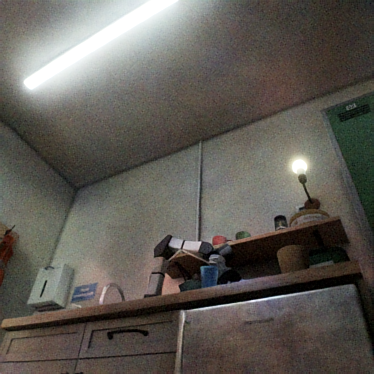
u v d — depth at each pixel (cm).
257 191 211.3
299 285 98.9
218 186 232.8
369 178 125.8
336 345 82.4
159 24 212.6
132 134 278.8
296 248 109.7
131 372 112.2
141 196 272.3
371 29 199.4
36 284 249.5
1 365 147.2
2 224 250.1
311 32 205.3
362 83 221.8
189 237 216.9
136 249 235.7
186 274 195.4
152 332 119.1
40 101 264.9
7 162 274.3
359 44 206.7
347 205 172.4
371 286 141.9
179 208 239.5
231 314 102.9
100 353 123.9
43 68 238.0
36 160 302.5
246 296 107.1
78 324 139.2
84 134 284.4
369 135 138.1
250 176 222.8
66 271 247.8
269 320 95.5
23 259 258.5
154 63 232.0
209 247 157.3
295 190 196.2
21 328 155.4
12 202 266.4
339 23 199.4
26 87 256.9
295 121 233.2
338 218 148.2
